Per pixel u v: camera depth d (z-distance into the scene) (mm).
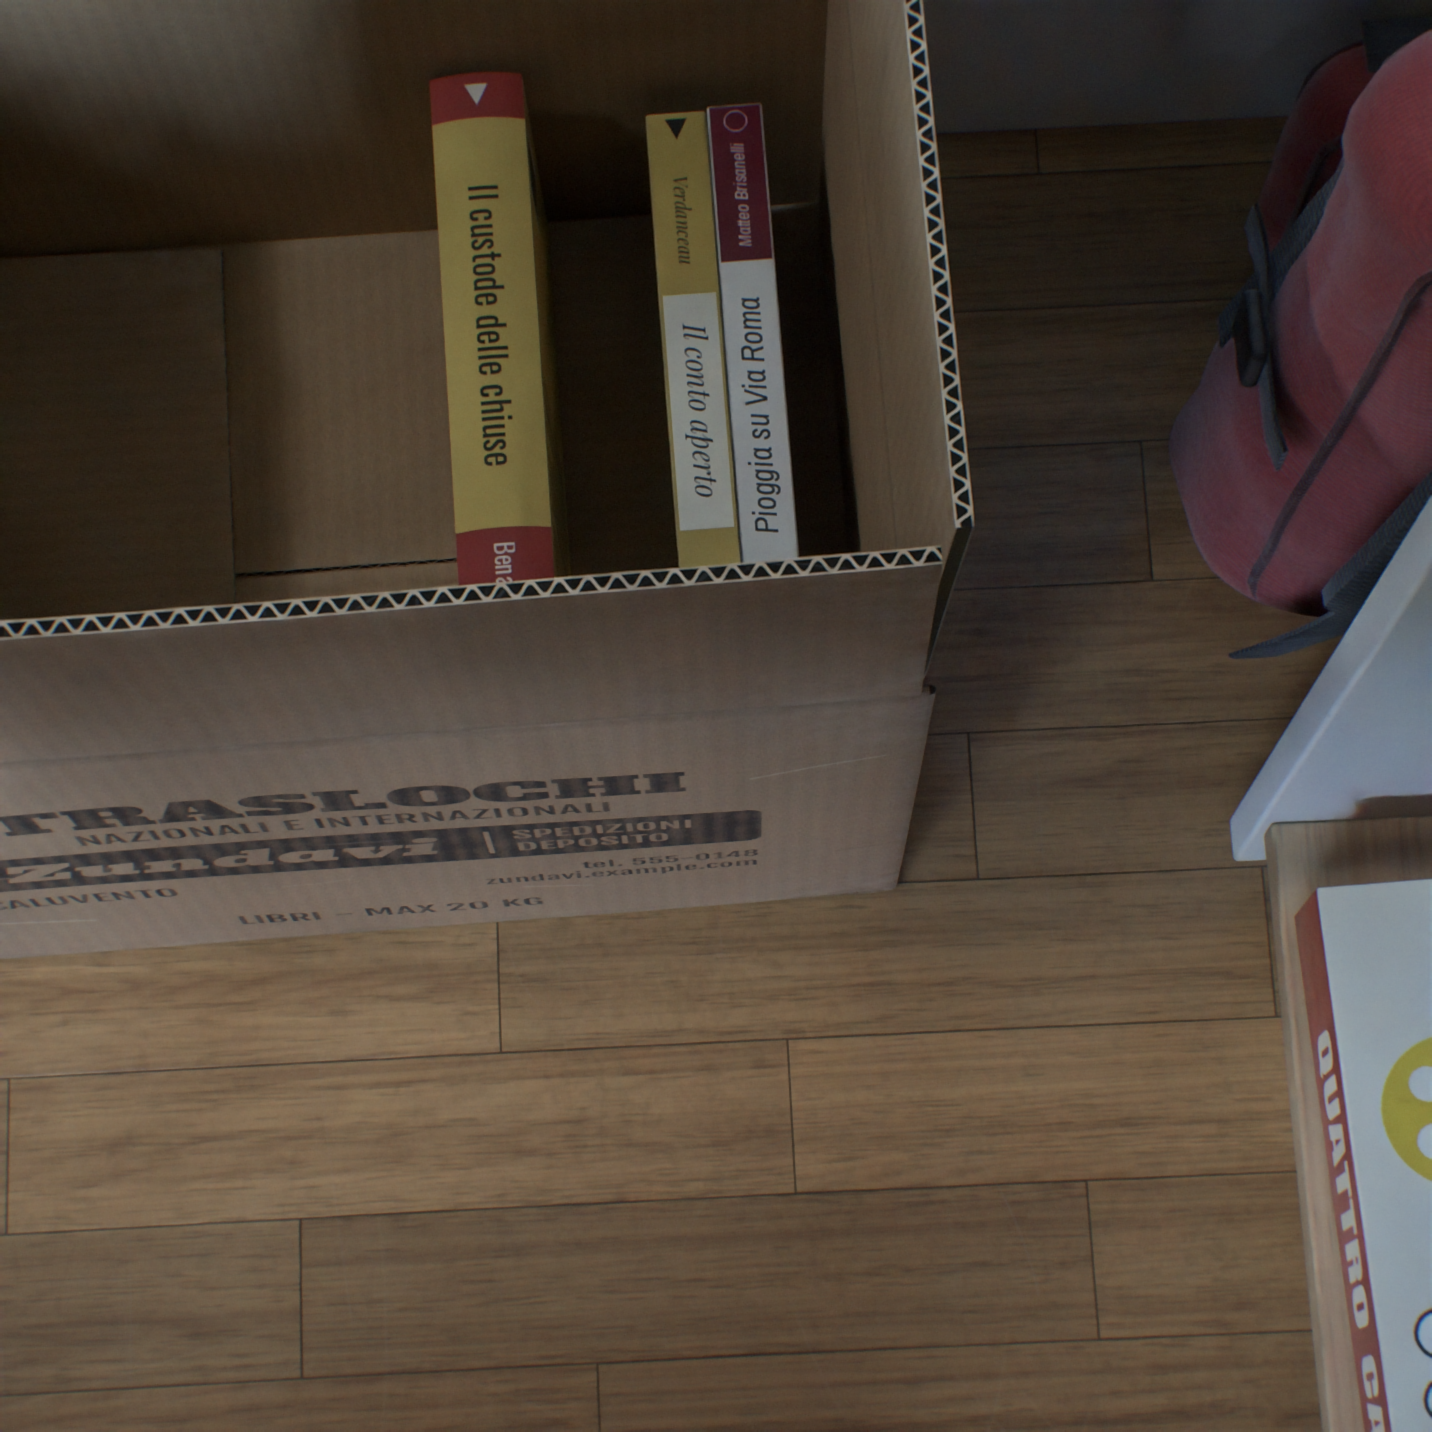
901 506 1004
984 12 1278
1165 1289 1258
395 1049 1284
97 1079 1282
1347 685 1051
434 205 1343
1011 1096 1277
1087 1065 1280
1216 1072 1279
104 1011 1289
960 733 1315
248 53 1201
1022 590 1331
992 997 1287
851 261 1141
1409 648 1007
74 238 1349
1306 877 1228
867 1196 1268
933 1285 1259
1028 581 1332
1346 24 1304
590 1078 1280
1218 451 1209
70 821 1088
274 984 1291
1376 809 1221
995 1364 1251
